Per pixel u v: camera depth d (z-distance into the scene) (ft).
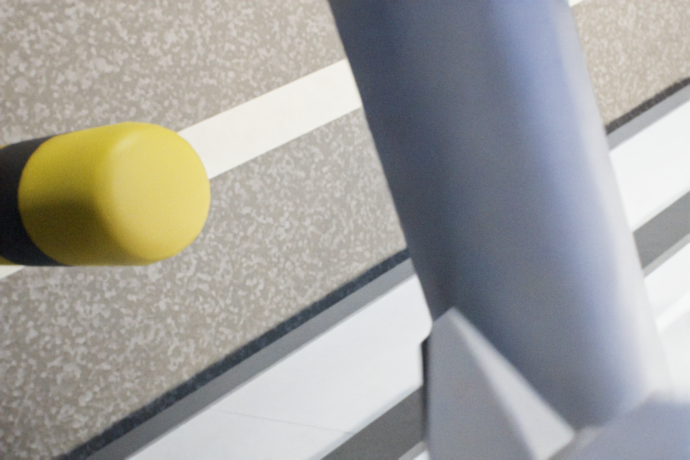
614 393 0.679
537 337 0.665
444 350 0.285
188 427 5.431
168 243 2.869
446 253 0.668
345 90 7.591
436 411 0.255
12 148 3.241
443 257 0.670
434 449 0.238
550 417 0.302
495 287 0.660
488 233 0.649
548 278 0.655
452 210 0.655
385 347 5.599
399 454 4.339
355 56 0.661
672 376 4.389
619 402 0.681
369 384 5.216
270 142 7.177
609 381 0.676
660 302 5.037
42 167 2.976
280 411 5.251
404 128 0.649
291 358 5.883
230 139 6.977
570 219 0.652
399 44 0.630
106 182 2.769
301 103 7.344
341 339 5.914
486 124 0.632
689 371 4.383
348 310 6.273
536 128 0.636
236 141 7.006
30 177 3.013
